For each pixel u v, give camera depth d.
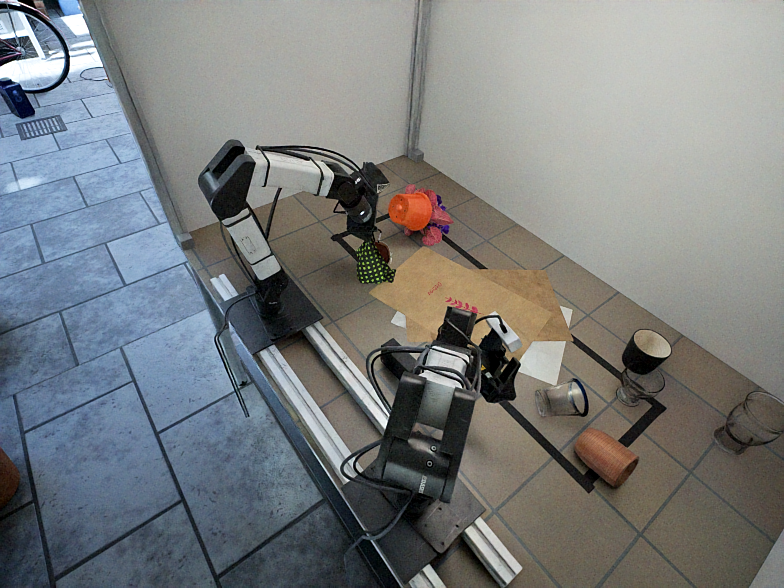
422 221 1.319
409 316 1.185
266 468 1.722
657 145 1.036
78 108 3.744
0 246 2.527
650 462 0.937
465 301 1.233
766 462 0.948
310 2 1.199
